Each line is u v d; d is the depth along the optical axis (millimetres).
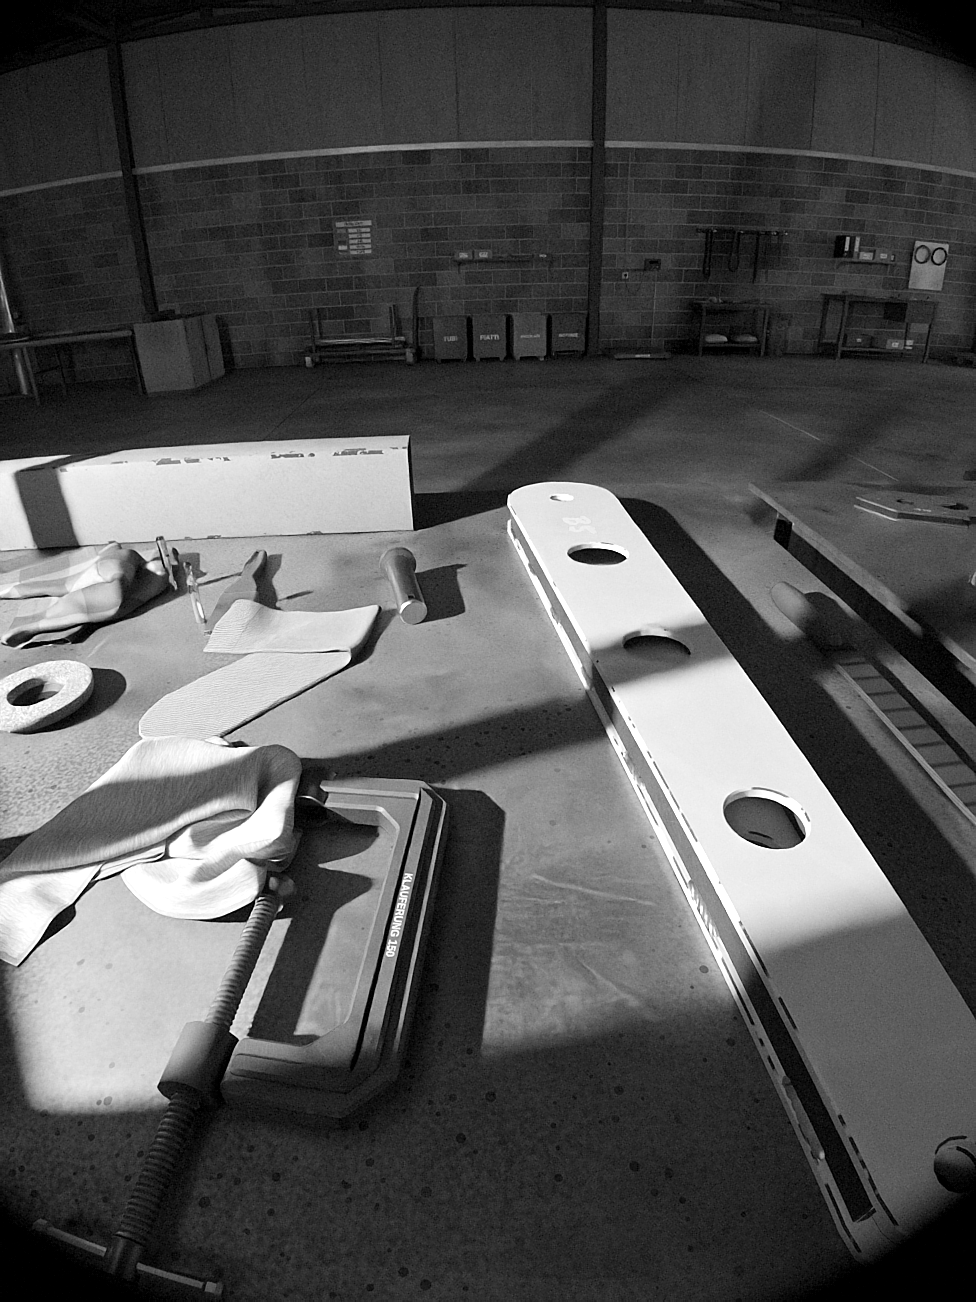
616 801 457
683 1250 227
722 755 427
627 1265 224
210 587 787
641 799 452
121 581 720
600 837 428
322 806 431
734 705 474
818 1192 240
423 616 687
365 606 731
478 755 504
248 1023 322
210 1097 271
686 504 1001
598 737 519
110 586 716
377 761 501
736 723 456
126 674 620
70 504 894
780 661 607
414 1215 245
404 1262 228
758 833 416
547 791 468
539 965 349
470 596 745
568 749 507
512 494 921
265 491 896
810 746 499
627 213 8822
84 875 402
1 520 900
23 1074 290
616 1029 315
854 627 658
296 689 585
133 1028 317
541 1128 275
